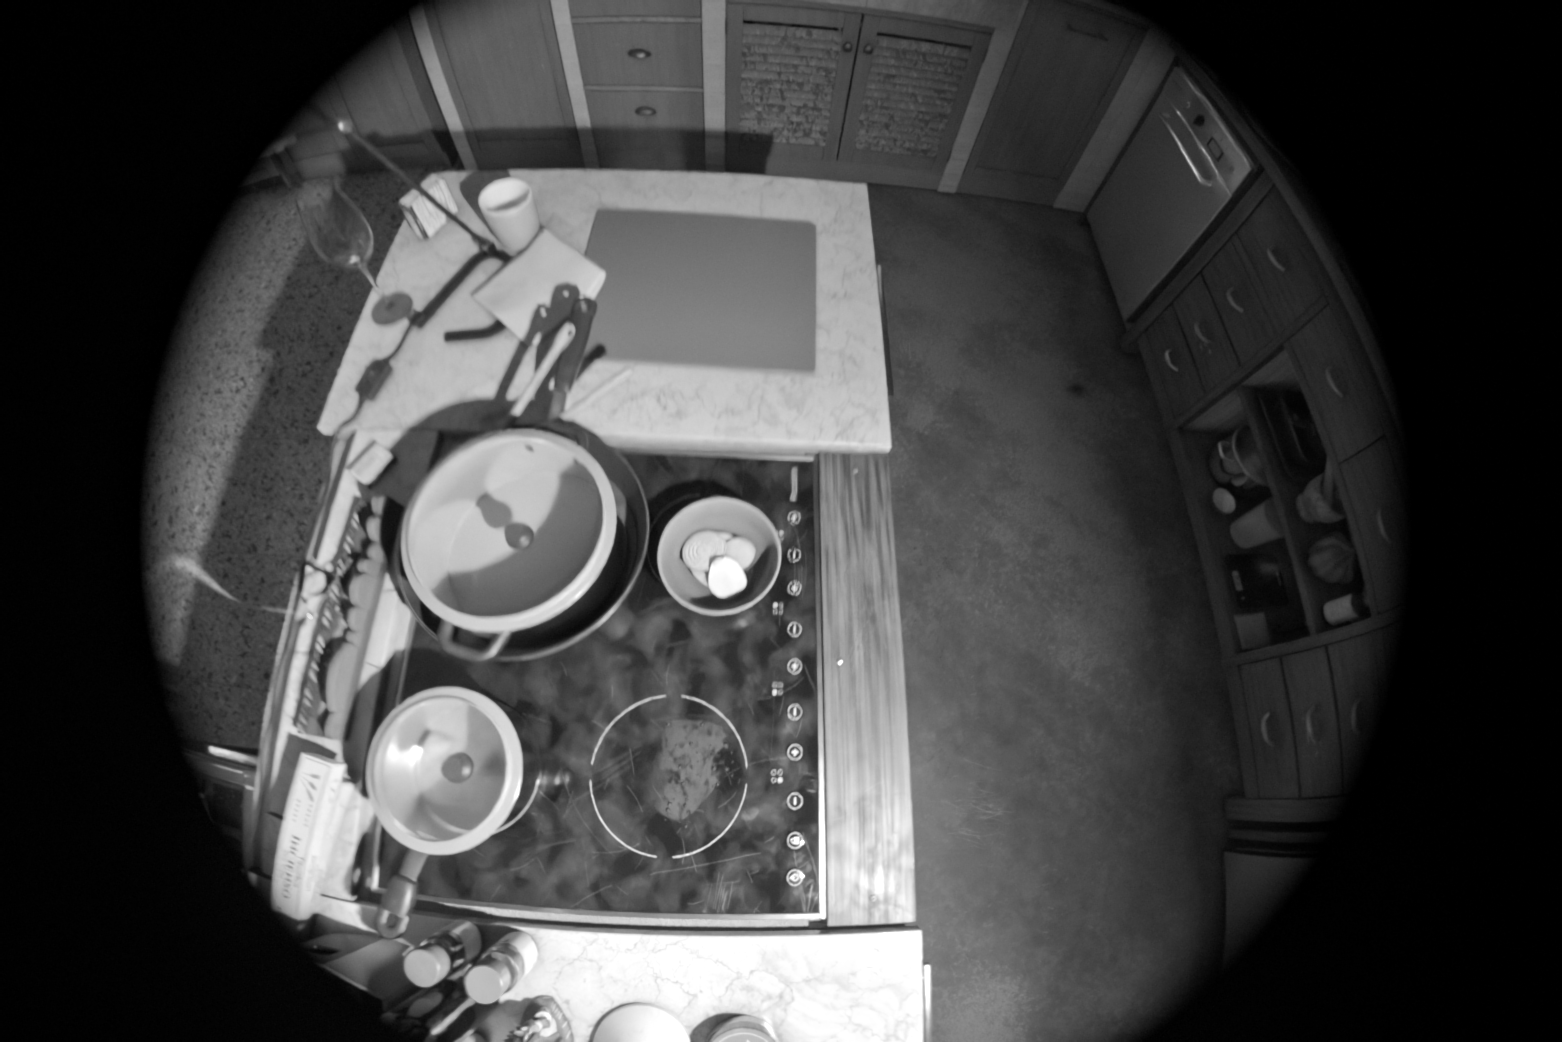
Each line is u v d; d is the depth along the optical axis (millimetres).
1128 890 1318
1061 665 1534
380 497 642
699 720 647
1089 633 1575
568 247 833
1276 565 1535
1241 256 1399
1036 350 1951
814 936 555
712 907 575
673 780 620
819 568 725
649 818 604
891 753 648
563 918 562
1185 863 1348
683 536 701
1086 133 1929
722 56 1733
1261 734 1312
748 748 640
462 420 748
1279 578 1519
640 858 588
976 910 1288
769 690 665
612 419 765
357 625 608
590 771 617
